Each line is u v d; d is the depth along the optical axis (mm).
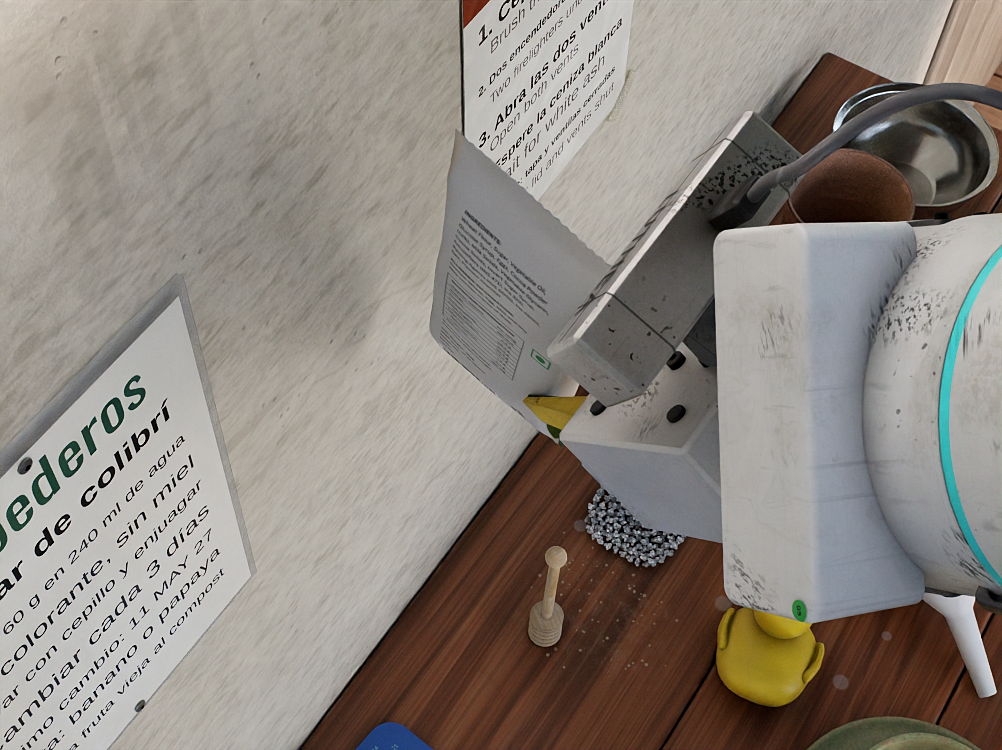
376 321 658
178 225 476
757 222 422
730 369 373
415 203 631
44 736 562
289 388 612
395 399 728
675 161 964
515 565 940
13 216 401
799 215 1052
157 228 466
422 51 566
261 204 516
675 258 413
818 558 350
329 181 552
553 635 900
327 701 879
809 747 863
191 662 665
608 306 404
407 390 736
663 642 914
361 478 741
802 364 349
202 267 502
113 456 503
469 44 596
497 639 913
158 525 558
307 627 781
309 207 548
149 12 409
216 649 684
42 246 418
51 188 409
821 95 1170
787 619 861
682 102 910
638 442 443
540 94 691
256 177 504
